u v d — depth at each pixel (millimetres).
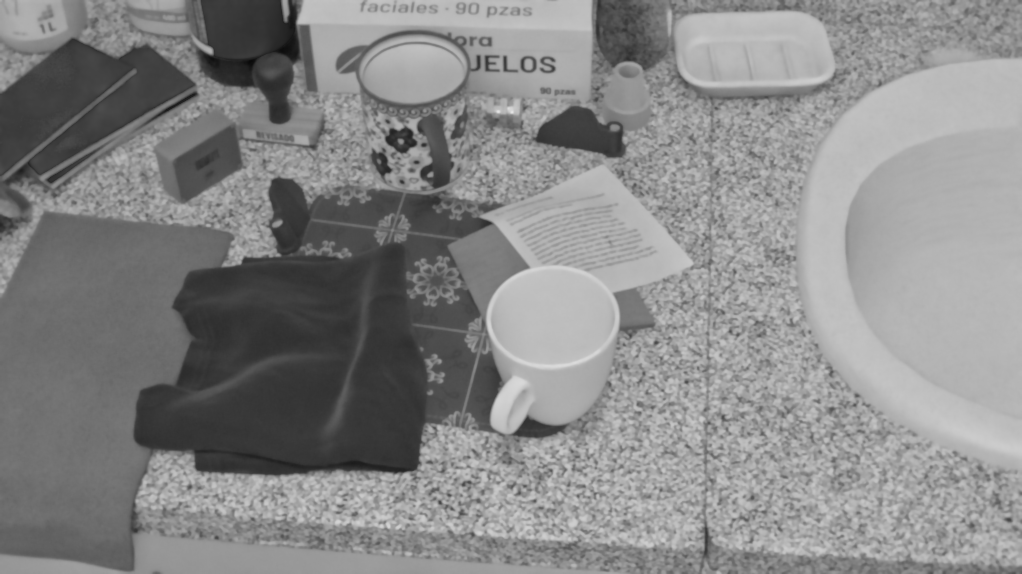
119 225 1179
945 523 1008
